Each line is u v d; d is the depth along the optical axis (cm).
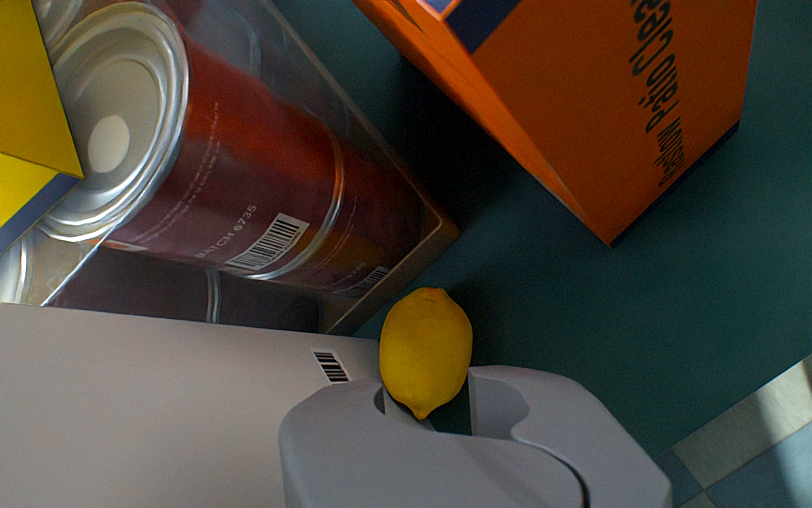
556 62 14.9
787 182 29.5
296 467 11.8
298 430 13.6
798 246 28.7
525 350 33.4
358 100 41.9
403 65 40.9
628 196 27.1
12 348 16.6
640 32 16.6
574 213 31.7
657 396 30.1
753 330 28.8
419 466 11.4
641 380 30.5
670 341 30.3
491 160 36.6
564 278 33.2
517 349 33.6
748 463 78.1
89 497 15.2
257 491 20.0
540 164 21.6
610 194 25.3
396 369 30.9
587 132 19.2
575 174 21.1
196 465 18.7
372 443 12.6
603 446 11.6
